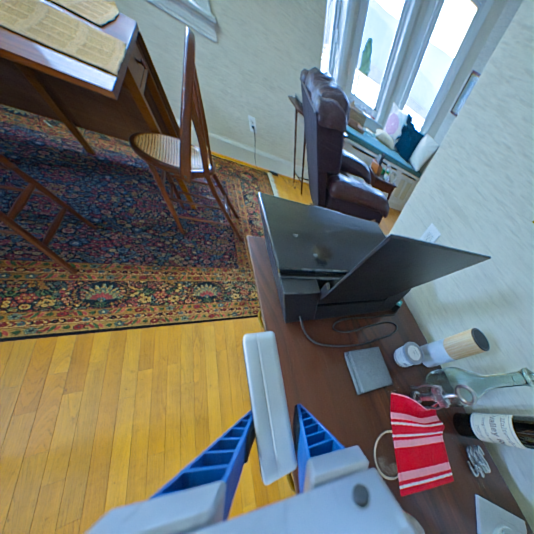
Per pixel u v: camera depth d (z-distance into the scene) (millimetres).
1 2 542
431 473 378
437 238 554
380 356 461
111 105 1069
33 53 507
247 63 1394
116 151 1278
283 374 345
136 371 778
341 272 367
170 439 726
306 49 1429
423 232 598
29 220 867
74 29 637
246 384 936
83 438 636
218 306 1063
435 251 179
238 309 1107
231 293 1138
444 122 2491
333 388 375
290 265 307
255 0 1194
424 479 365
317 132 1102
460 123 440
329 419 342
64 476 585
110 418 684
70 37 608
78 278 842
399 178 2873
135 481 640
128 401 726
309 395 347
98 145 1238
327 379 379
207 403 831
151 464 674
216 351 949
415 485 351
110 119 1111
